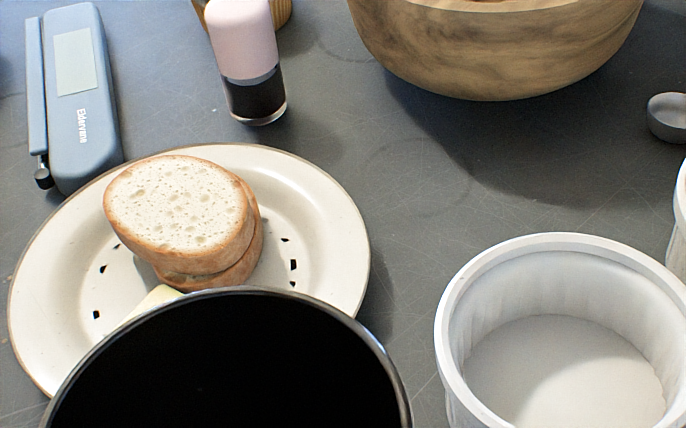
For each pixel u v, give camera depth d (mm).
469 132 428
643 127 420
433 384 334
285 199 388
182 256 341
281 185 391
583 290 330
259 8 400
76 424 211
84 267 377
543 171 406
